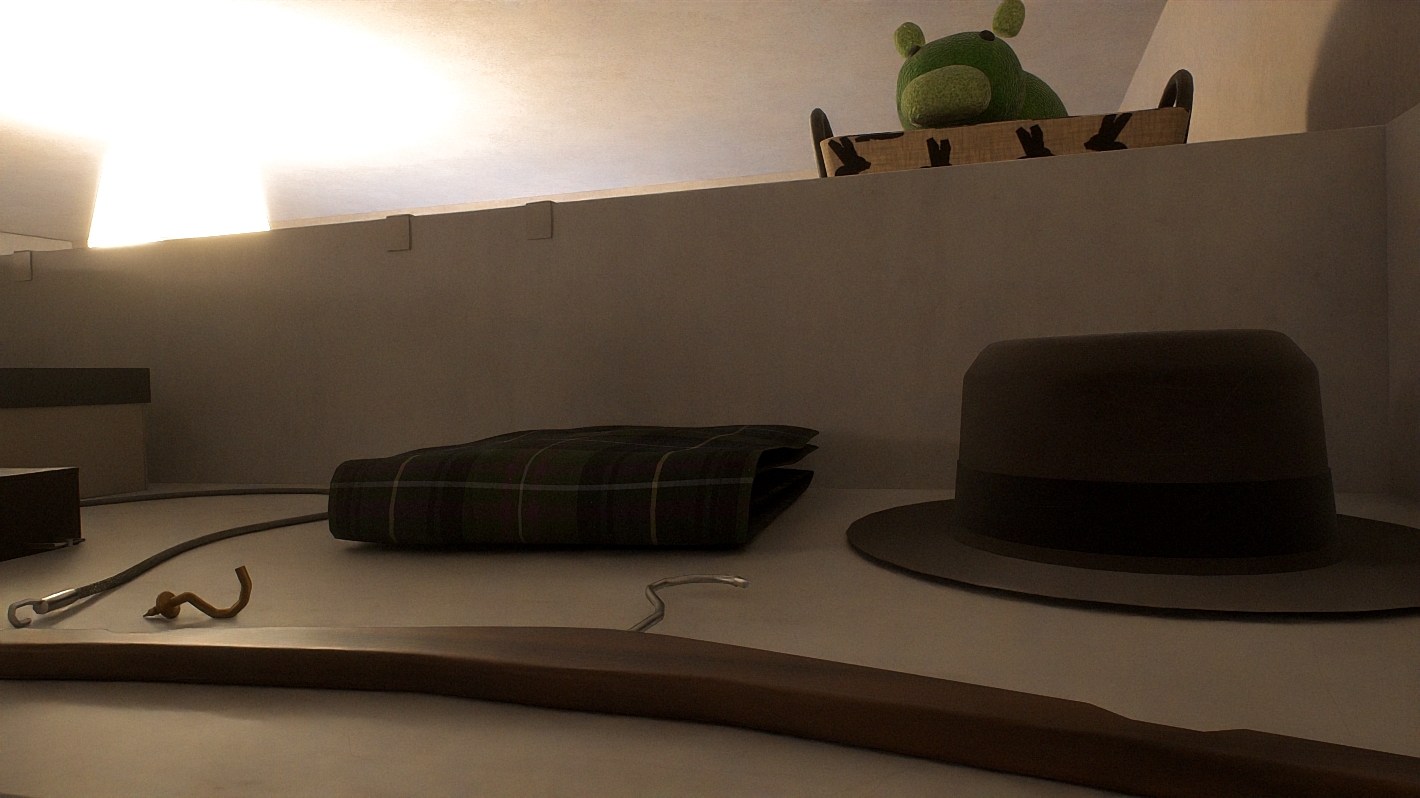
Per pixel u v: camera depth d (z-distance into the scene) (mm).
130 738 236
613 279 764
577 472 457
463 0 1515
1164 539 374
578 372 776
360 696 263
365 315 839
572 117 2202
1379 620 310
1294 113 934
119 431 825
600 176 2844
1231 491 371
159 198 1769
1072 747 193
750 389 732
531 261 787
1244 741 185
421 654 263
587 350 773
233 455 888
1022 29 1717
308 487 833
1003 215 671
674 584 373
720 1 1549
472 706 252
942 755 206
